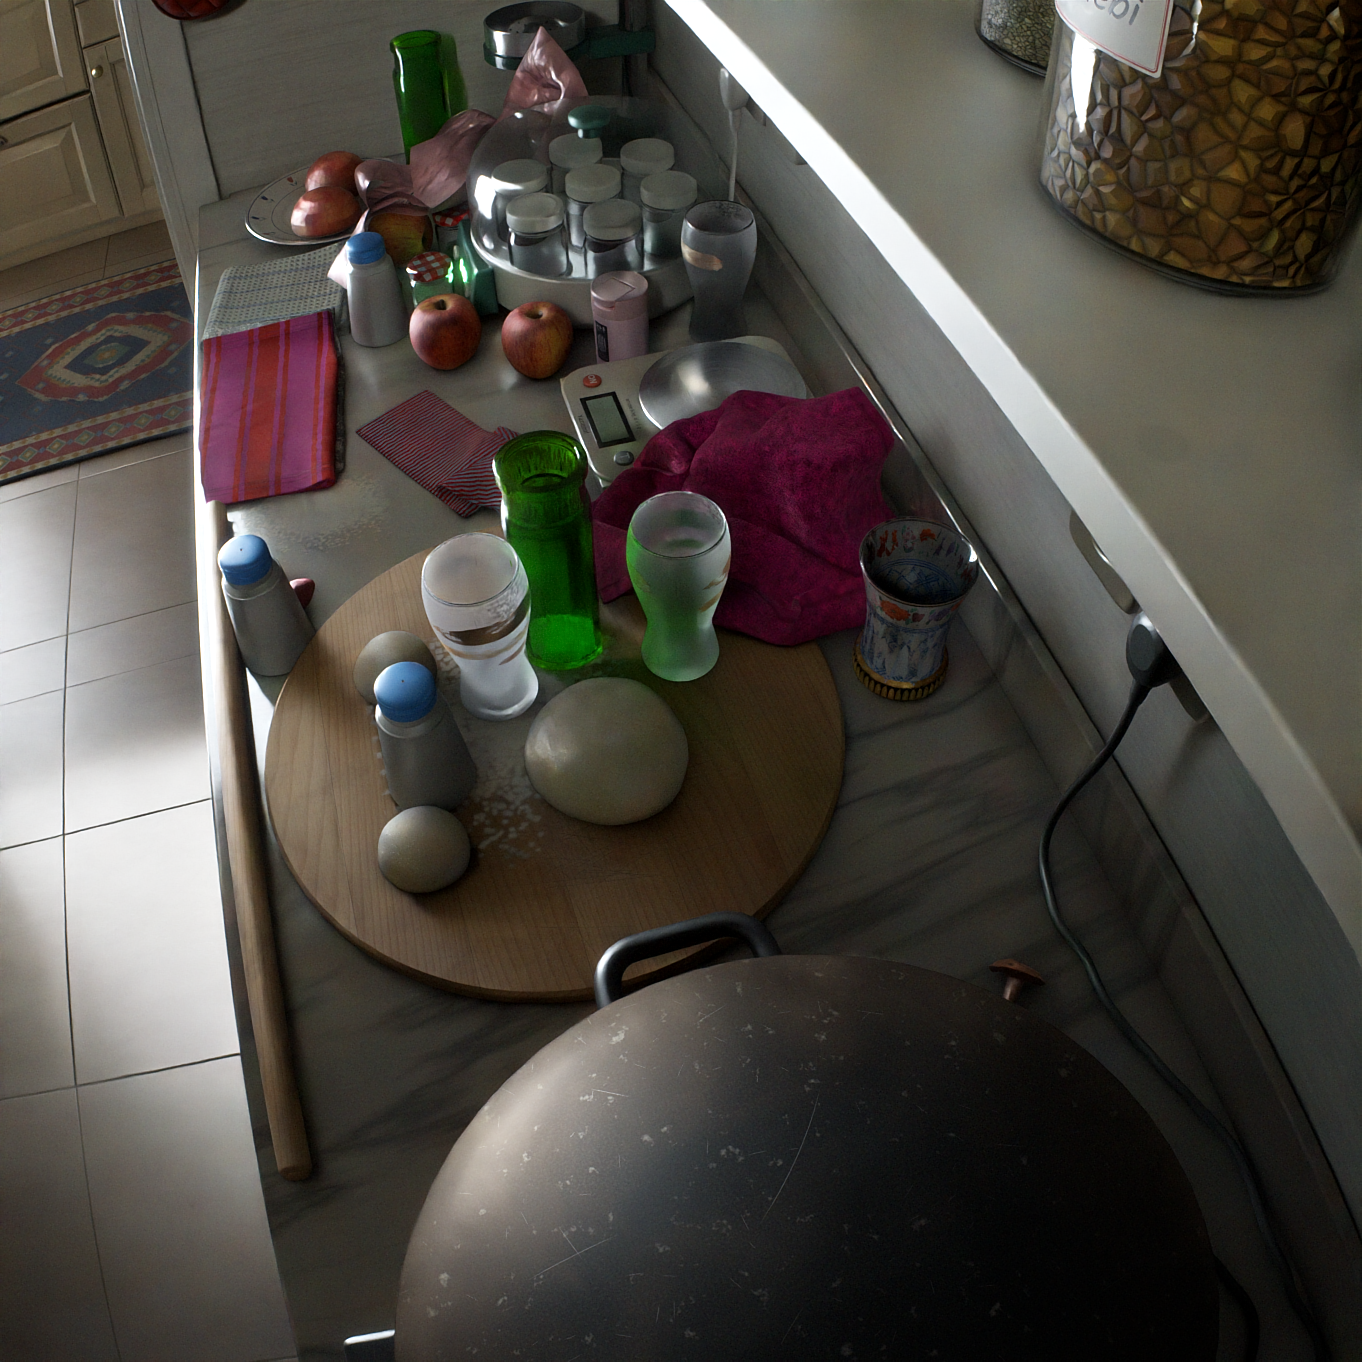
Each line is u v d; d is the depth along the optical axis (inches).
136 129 110.74
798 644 35.87
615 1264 20.84
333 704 34.62
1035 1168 22.03
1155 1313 20.34
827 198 40.21
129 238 119.59
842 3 18.05
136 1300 54.89
